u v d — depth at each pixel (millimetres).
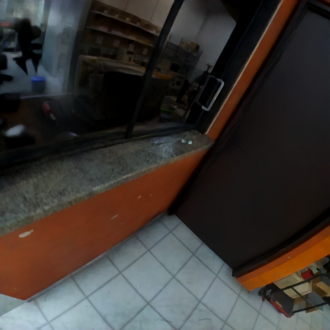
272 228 1108
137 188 757
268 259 1118
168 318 941
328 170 770
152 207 1188
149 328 844
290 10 557
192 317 993
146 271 1179
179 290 1145
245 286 1331
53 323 630
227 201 1305
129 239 1337
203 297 1154
